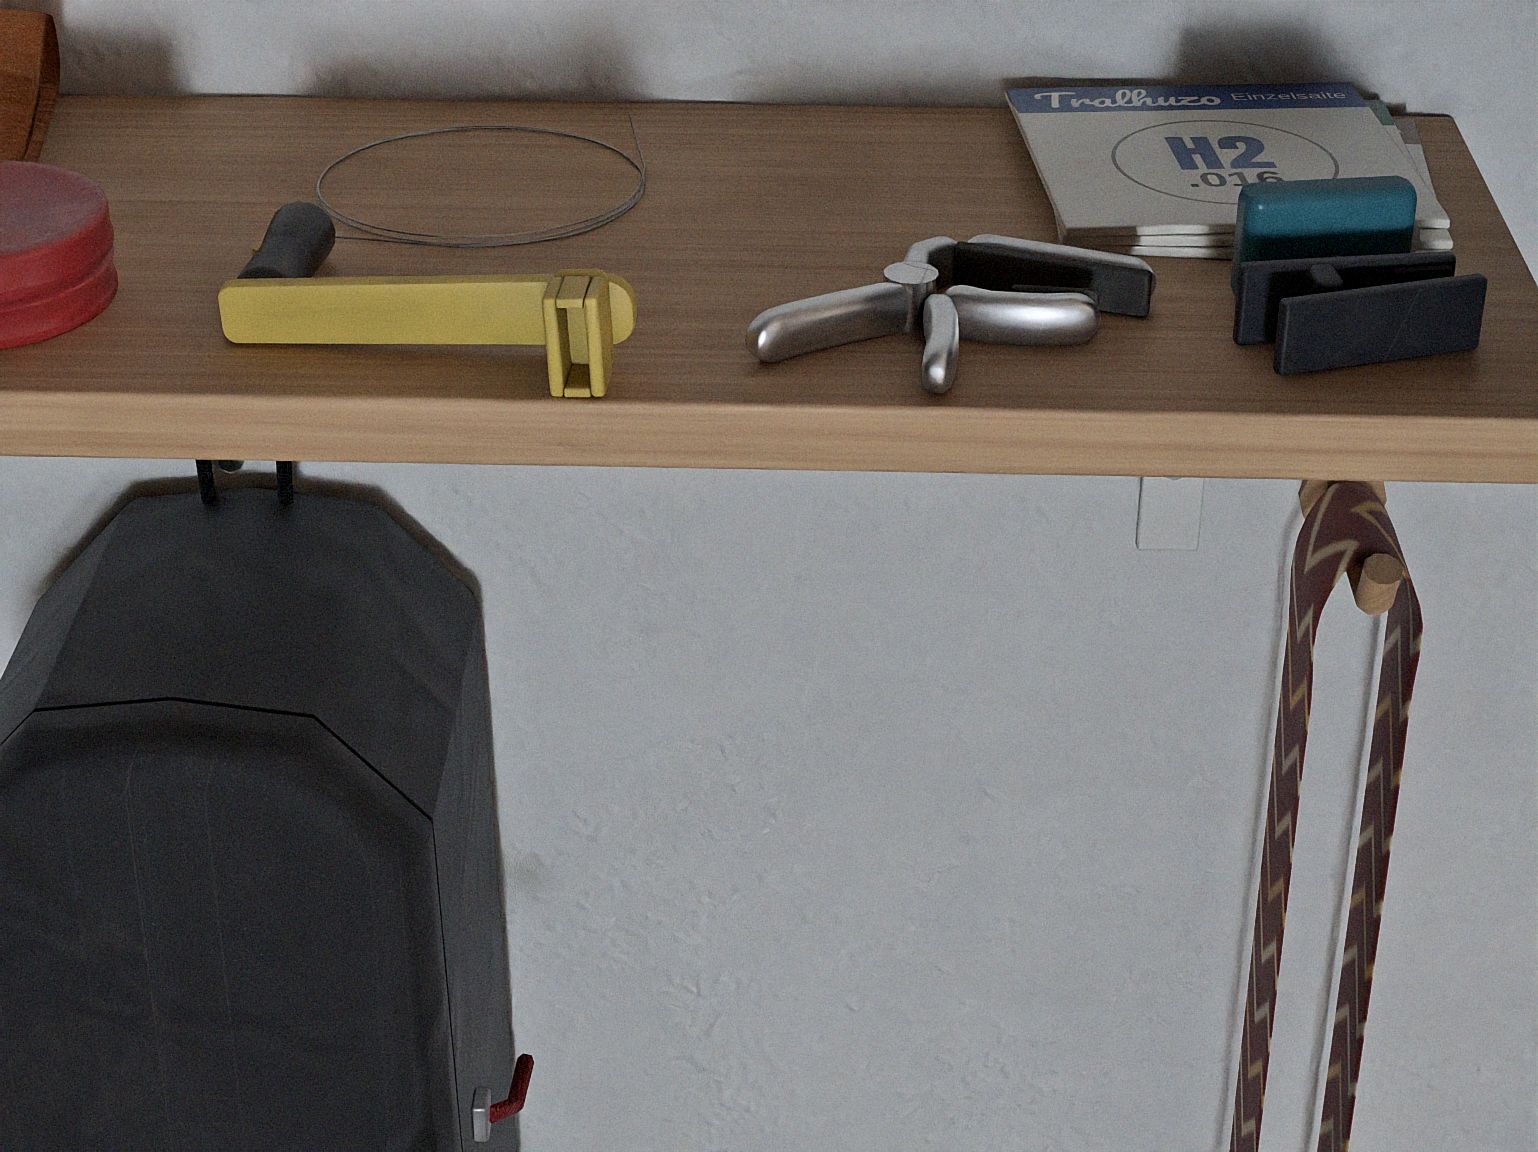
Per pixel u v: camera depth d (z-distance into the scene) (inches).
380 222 31.17
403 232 30.77
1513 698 38.33
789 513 37.21
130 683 32.68
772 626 38.05
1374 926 37.49
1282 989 40.82
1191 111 33.20
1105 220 30.41
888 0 33.78
